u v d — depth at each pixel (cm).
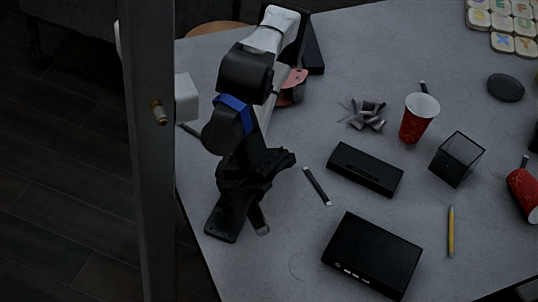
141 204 122.5
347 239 119.7
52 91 250.2
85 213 214.1
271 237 122.3
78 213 213.8
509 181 135.1
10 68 256.1
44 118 240.4
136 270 202.0
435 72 161.2
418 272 120.8
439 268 121.9
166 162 115.0
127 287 197.7
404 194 133.3
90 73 259.4
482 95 157.3
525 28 175.7
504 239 128.3
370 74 157.9
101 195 219.7
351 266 115.7
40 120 239.5
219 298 113.3
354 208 129.3
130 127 110.3
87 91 252.4
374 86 155.0
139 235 138.9
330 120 145.5
